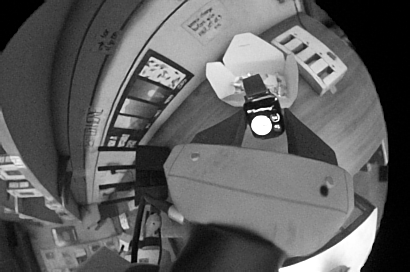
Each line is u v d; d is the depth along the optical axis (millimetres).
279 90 211
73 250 949
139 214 90
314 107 162
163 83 367
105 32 133
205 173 66
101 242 1295
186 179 70
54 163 331
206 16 159
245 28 191
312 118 173
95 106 326
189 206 58
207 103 409
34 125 125
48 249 662
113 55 204
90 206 1466
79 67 179
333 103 107
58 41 74
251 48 179
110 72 247
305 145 51
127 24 138
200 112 434
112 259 56
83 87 240
